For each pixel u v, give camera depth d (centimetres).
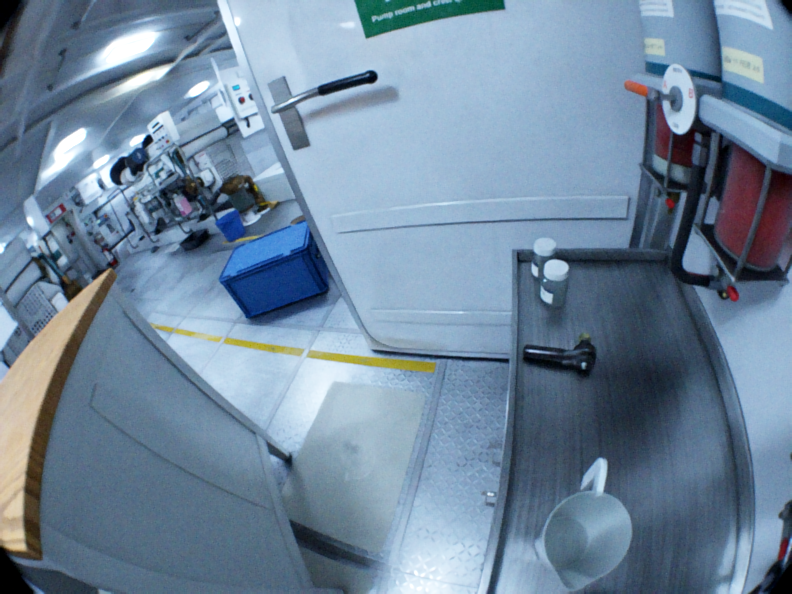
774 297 20.1
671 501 24.4
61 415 21.6
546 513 30.8
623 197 58.4
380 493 85.2
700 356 37.7
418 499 81.4
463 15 44.1
